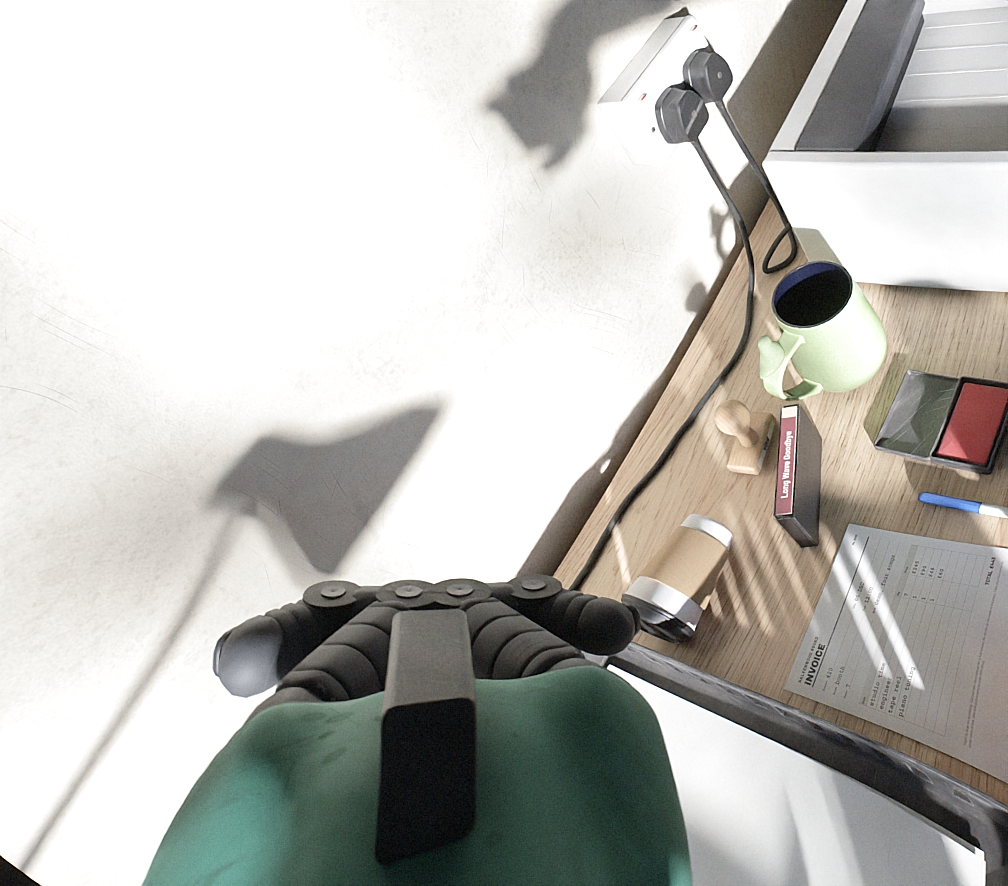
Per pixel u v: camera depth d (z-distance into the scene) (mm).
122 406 361
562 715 107
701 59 786
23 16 350
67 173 361
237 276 441
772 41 1024
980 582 446
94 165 375
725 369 731
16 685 301
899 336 686
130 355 372
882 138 725
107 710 326
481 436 579
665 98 746
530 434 622
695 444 670
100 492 340
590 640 153
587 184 719
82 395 344
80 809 314
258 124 470
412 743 83
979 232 632
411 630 105
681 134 738
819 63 819
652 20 823
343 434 480
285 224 476
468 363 582
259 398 435
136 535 350
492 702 107
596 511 638
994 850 320
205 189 433
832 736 382
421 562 506
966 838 327
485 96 633
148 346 382
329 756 94
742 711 424
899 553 495
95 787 319
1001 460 529
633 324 749
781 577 516
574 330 683
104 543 337
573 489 651
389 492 499
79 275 357
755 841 356
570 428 661
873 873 328
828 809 356
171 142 418
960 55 780
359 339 507
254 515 411
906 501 534
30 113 348
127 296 378
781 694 429
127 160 393
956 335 657
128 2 404
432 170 581
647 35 814
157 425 375
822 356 621
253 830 87
